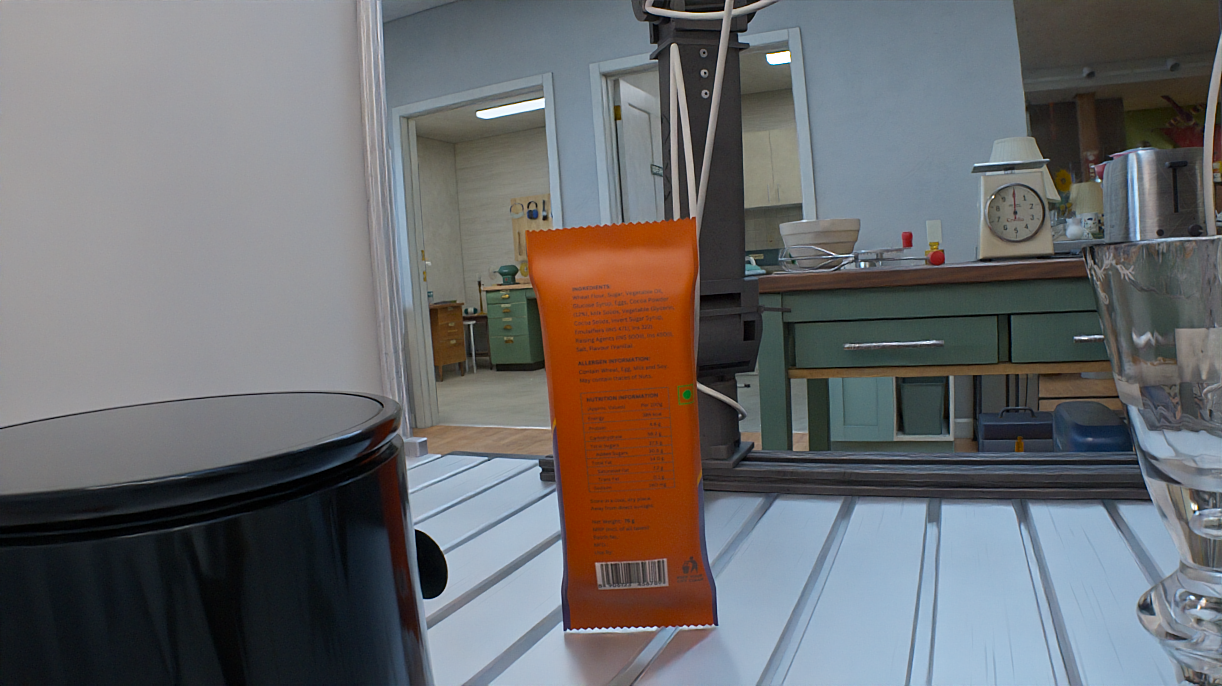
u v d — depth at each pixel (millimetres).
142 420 238
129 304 532
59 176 480
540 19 4243
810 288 1275
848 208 3626
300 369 690
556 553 475
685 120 479
